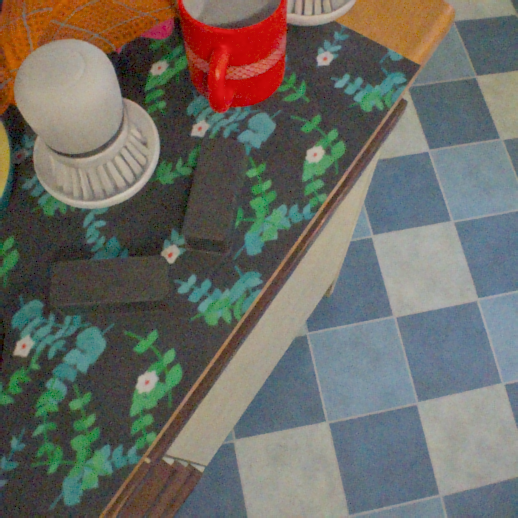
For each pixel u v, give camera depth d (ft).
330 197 1.675
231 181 1.490
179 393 1.410
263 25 1.387
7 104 1.646
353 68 1.715
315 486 4.141
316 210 1.564
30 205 1.574
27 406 1.398
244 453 4.219
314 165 1.608
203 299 1.486
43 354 1.441
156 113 1.666
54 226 1.553
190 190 1.585
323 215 1.806
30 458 1.358
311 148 1.626
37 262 1.520
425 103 5.183
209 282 1.501
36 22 1.664
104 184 1.519
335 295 4.605
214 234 1.444
